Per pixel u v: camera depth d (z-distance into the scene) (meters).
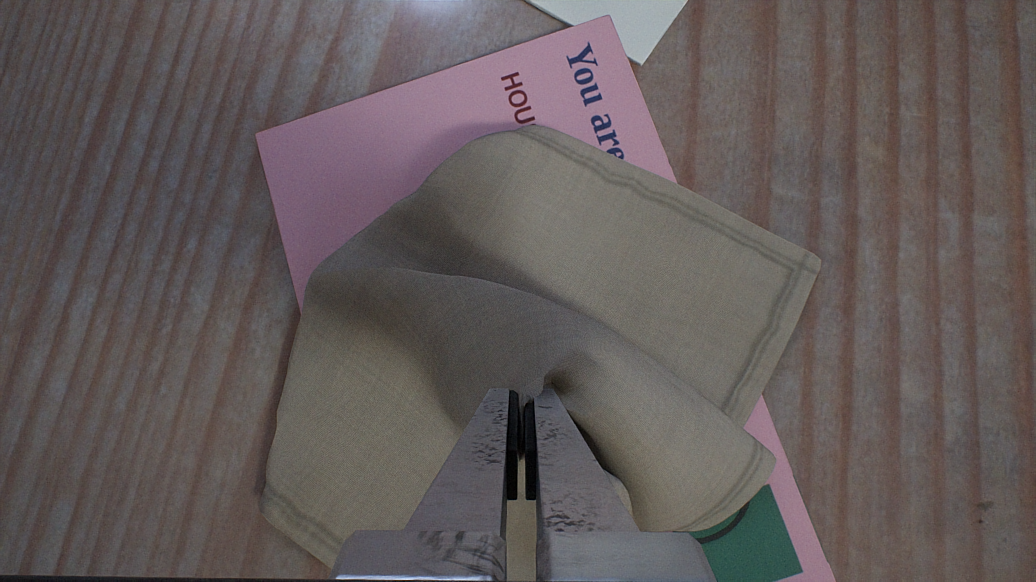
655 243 0.219
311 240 0.230
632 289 0.217
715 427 0.192
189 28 0.254
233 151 0.243
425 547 0.081
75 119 0.250
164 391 0.226
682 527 0.194
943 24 0.233
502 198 0.215
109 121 0.249
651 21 0.239
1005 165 0.221
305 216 0.232
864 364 0.212
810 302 0.217
